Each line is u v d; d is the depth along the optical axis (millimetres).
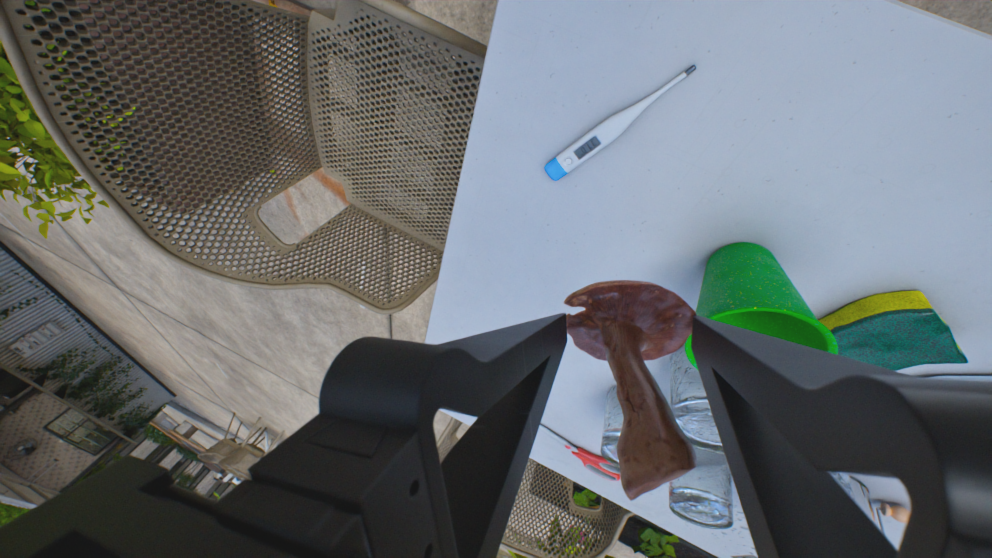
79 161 520
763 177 265
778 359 61
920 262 262
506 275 436
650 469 76
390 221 875
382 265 834
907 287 276
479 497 75
